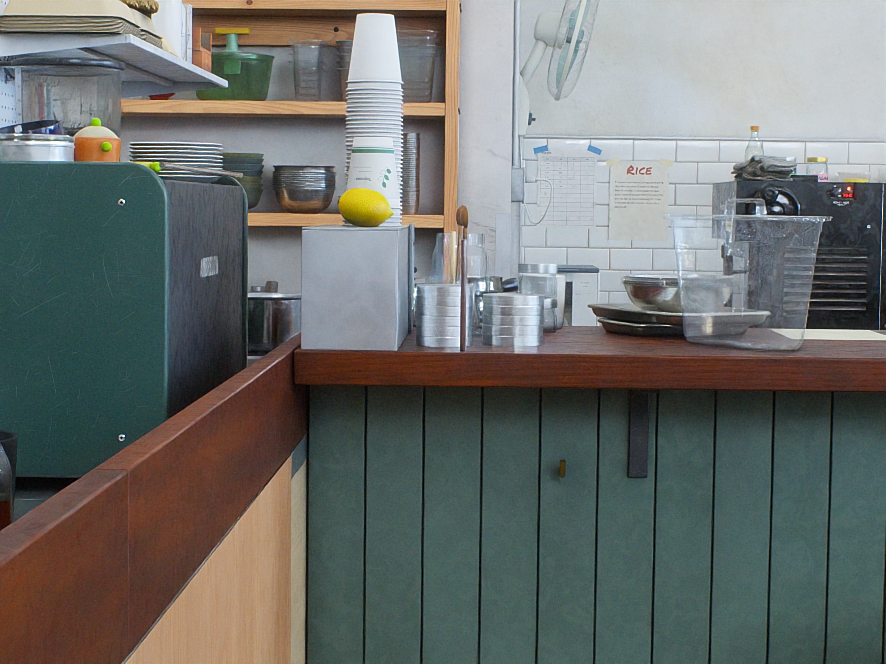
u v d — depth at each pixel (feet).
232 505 6.650
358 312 8.639
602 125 21.064
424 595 9.424
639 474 9.331
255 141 18.378
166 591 5.280
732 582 9.387
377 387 9.354
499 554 9.401
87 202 7.298
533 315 9.081
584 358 8.599
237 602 6.782
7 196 7.303
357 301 8.635
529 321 9.067
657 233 21.104
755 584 9.385
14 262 7.321
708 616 9.402
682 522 9.370
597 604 9.409
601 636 9.420
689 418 9.332
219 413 6.295
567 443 9.354
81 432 7.363
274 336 11.249
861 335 10.101
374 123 9.517
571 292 20.658
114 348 7.337
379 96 9.508
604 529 9.381
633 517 9.374
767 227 13.927
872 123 20.998
